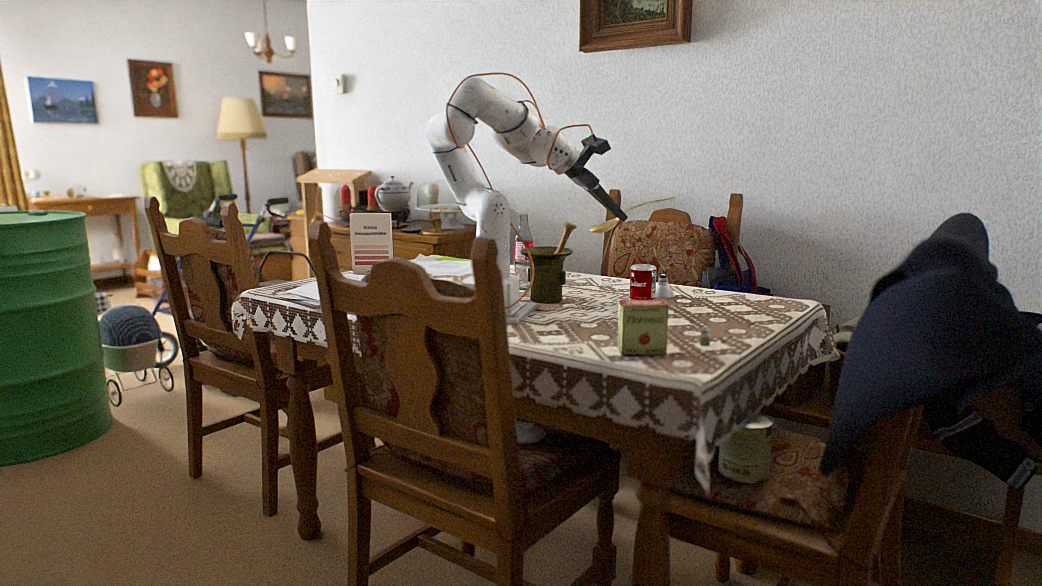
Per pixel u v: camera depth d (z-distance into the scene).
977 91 1.914
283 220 6.157
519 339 1.460
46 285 2.596
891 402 1.055
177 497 2.353
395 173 3.304
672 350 1.381
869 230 2.129
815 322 1.775
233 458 2.642
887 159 2.069
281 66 7.014
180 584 1.888
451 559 1.718
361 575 1.637
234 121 6.283
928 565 1.959
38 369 2.607
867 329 1.113
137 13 5.880
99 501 2.333
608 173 2.627
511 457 1.289
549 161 1.661
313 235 1.431
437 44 3.017
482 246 1.165
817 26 2.121
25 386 2.588
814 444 1.591
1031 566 1.956
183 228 2.165
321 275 1.455
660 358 1.332
